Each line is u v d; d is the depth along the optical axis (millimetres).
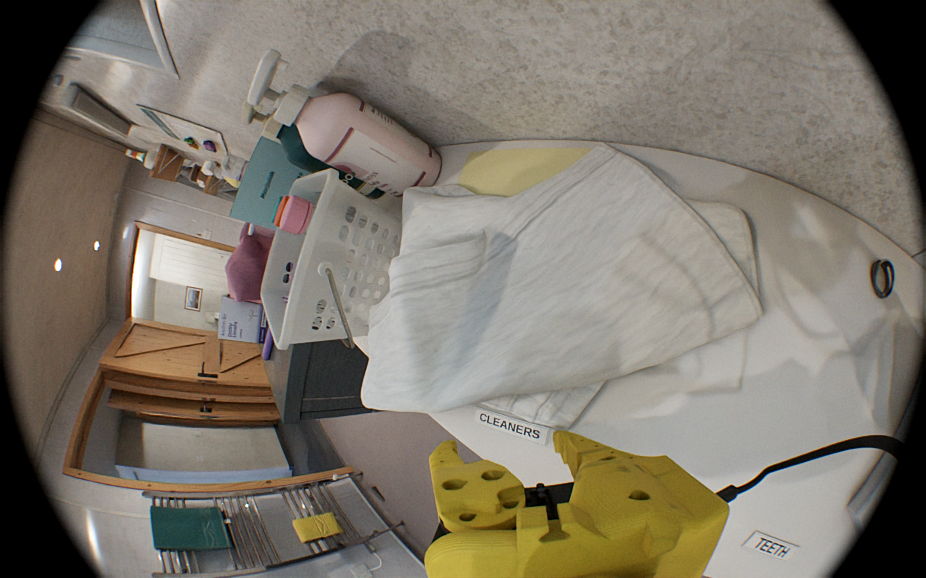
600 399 117
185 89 139
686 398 89
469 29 85
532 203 140
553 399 128
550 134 157
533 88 117
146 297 2093
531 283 137
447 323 143
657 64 63
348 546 829
